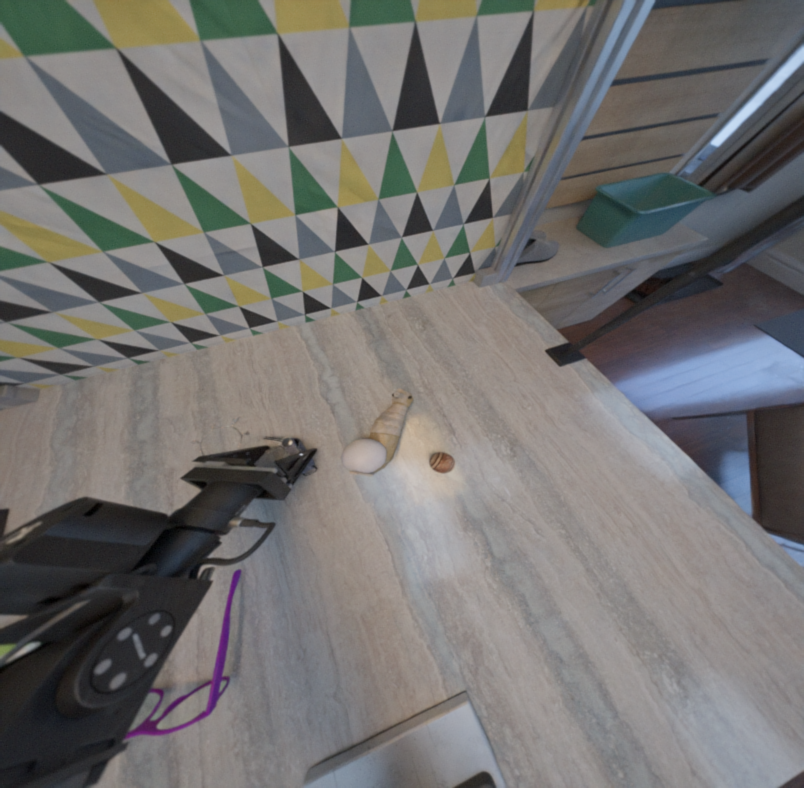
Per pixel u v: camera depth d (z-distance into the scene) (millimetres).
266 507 325
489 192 332
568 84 239
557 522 313
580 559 295
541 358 429
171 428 378
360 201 288
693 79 575
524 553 298
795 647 258
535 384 405
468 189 318
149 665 121
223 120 194
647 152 729
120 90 167
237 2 151
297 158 232
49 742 92
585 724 235
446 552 300
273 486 244
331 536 309
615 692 244
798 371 1303
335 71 189
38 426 382
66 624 129
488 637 264
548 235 847
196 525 189
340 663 256
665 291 245
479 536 307
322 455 356
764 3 483
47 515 147
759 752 226
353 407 390
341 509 323
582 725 235
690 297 1561
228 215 258
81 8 138
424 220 341
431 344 446
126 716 110
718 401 1229
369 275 408
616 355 1365
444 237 382
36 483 343
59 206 211
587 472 341
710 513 316
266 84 184
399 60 194
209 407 394
